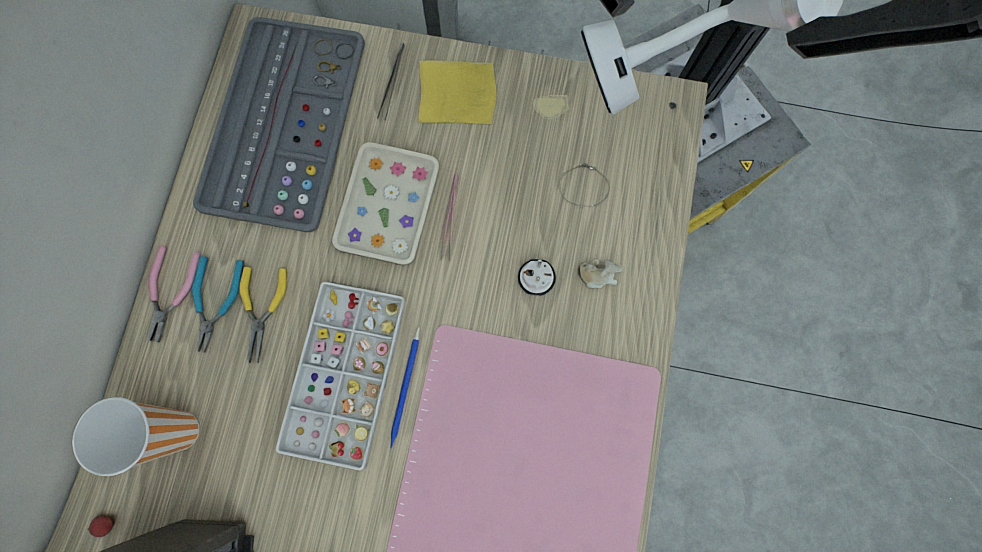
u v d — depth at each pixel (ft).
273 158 2.576
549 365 2.388
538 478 2.294
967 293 4.932
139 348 2.436
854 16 1.076
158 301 2.478
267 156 2.571
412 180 2.568
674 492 4.628
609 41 1.302
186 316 2.462
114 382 2.407
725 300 4.953
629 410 2.344
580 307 2.443
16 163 1.813
